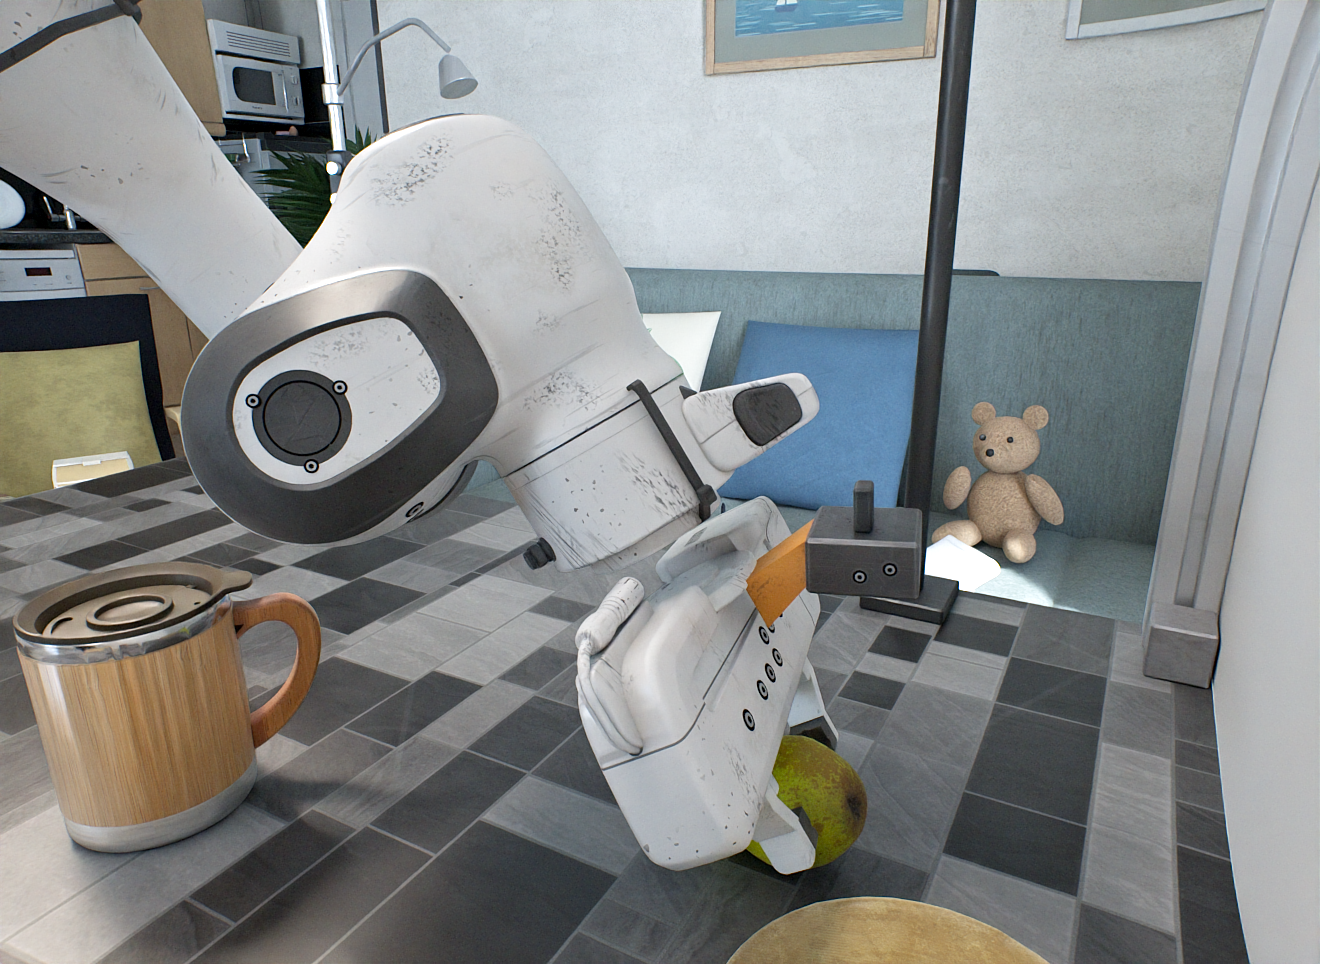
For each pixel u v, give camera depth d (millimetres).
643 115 2120
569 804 433
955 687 535
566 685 539
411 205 311
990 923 359
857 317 1756
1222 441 533
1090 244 1731
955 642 590
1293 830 297
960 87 537
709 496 325
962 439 1690
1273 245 489
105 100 355
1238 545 517
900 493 1762
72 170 366
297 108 4554
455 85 1539
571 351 320
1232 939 354
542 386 320
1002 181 1777
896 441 1591
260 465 295
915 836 409
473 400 307
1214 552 544
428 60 2382
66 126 353
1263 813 342
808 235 2000
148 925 364
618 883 382
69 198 376
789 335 1756
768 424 357
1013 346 1624
